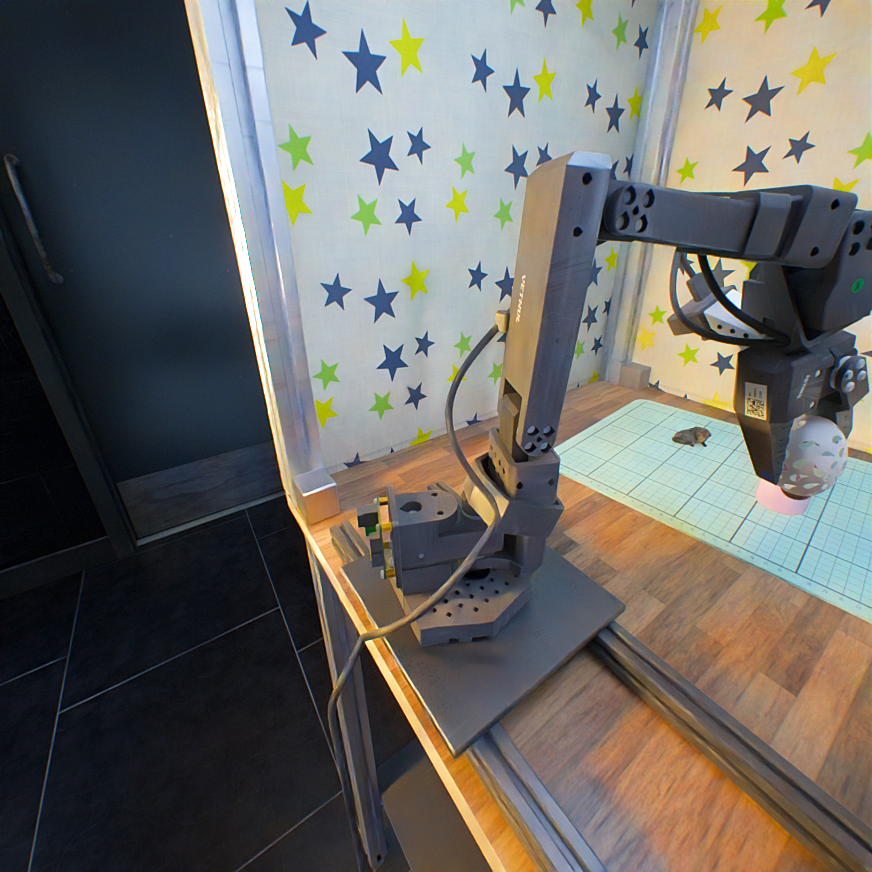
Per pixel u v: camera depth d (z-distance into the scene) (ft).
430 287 1.632
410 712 0.857
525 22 1.497
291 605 4.547
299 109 1.181
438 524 0.849
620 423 1.985
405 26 1.271
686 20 1.821
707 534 1.274
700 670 0.900
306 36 1.135
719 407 2.138
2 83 3.631
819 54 1.548
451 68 1.396
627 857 0.638
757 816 0.678
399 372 1.680
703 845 0.648
